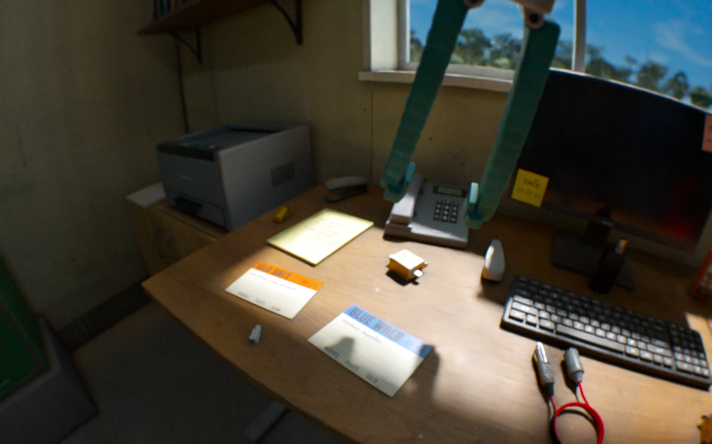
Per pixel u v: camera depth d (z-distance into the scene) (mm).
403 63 961
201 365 1177
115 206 1243
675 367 256
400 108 846
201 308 486
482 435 276
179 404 985
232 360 392
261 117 1159
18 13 577
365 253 637
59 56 812
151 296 520
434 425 299
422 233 666
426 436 287
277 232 724
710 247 429
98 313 1231
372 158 966
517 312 428
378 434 295
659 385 254
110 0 899
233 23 1042
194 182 853
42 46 729
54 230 987
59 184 975
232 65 1134
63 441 694
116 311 1325
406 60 950
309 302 506
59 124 911
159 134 1360
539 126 536
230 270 588
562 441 242
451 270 573
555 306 426
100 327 1246
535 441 253
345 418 316
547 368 326
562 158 528
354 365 386
